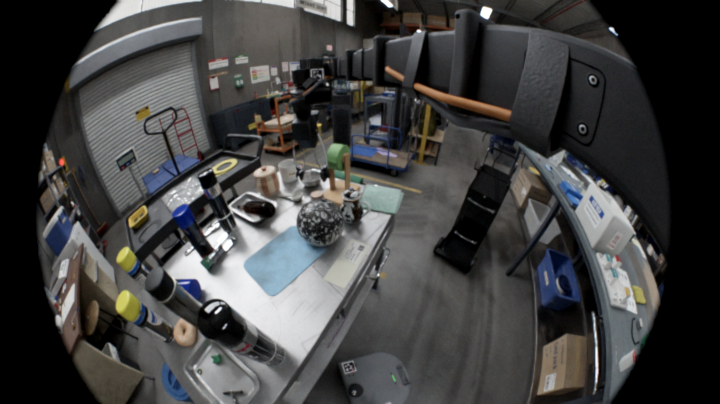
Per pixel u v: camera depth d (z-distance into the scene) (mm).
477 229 1306
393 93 3219
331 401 720
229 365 304
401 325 1081
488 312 1072
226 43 2535
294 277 517
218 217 595
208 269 501
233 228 657
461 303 1159
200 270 506
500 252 1479
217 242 605
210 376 268
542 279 853
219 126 3127
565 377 268
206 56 2330
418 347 959
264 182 763
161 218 597
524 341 830
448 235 1541
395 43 118
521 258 1130
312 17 4070
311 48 4803
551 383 327
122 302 188
